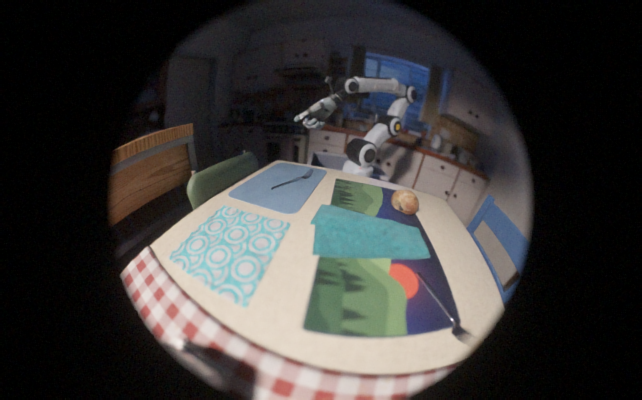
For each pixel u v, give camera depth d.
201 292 0.168
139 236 0.216
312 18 1.131
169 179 0.312
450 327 0.135
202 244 0.250
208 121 1.790
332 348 0.138
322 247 0.291
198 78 1.244
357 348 0.138
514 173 0.679
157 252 0.191
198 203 0.358
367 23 1.057
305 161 1.807
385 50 1.259
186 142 0.316
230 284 0.197
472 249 0.304
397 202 0.446
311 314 0.179
